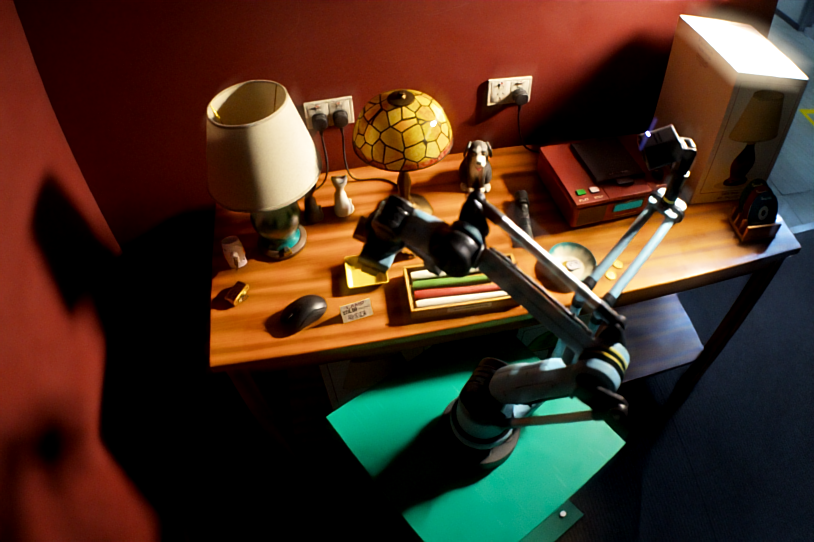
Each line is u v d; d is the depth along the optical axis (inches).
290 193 39.31
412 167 41.15
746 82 38.88
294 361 44.04
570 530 57.44
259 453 65.61
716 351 62.19
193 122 47.73
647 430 65.14
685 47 45.38
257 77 45.78
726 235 47.38
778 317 74.81
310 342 41.64
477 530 36.49
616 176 47.49
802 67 134.96
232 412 69.43
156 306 66.10
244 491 62.15
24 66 36.12
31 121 37.92
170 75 43.50
